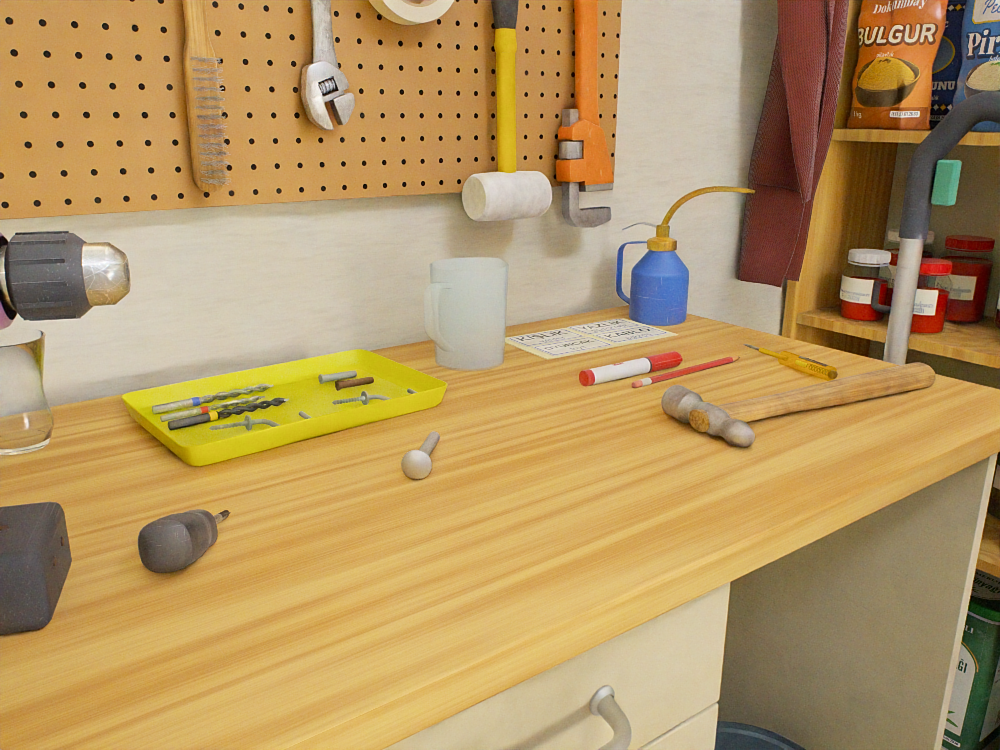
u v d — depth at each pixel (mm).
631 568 535
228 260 903
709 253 1371
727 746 1148
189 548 509
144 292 860
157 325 875
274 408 807
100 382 855
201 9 786
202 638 461
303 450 716
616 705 534
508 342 1049
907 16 1303
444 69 977
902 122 1332
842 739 1093
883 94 1346
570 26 1069
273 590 507
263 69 855
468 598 501
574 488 647
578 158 1078
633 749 584
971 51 1243
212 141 822
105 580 517
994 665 1387
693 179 1306
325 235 963
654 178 1255
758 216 1354
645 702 579
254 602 495
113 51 771
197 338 904
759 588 1161
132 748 382
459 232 1071
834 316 1486
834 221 1511
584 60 1057
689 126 1273
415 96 963
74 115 765
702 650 606
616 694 556
